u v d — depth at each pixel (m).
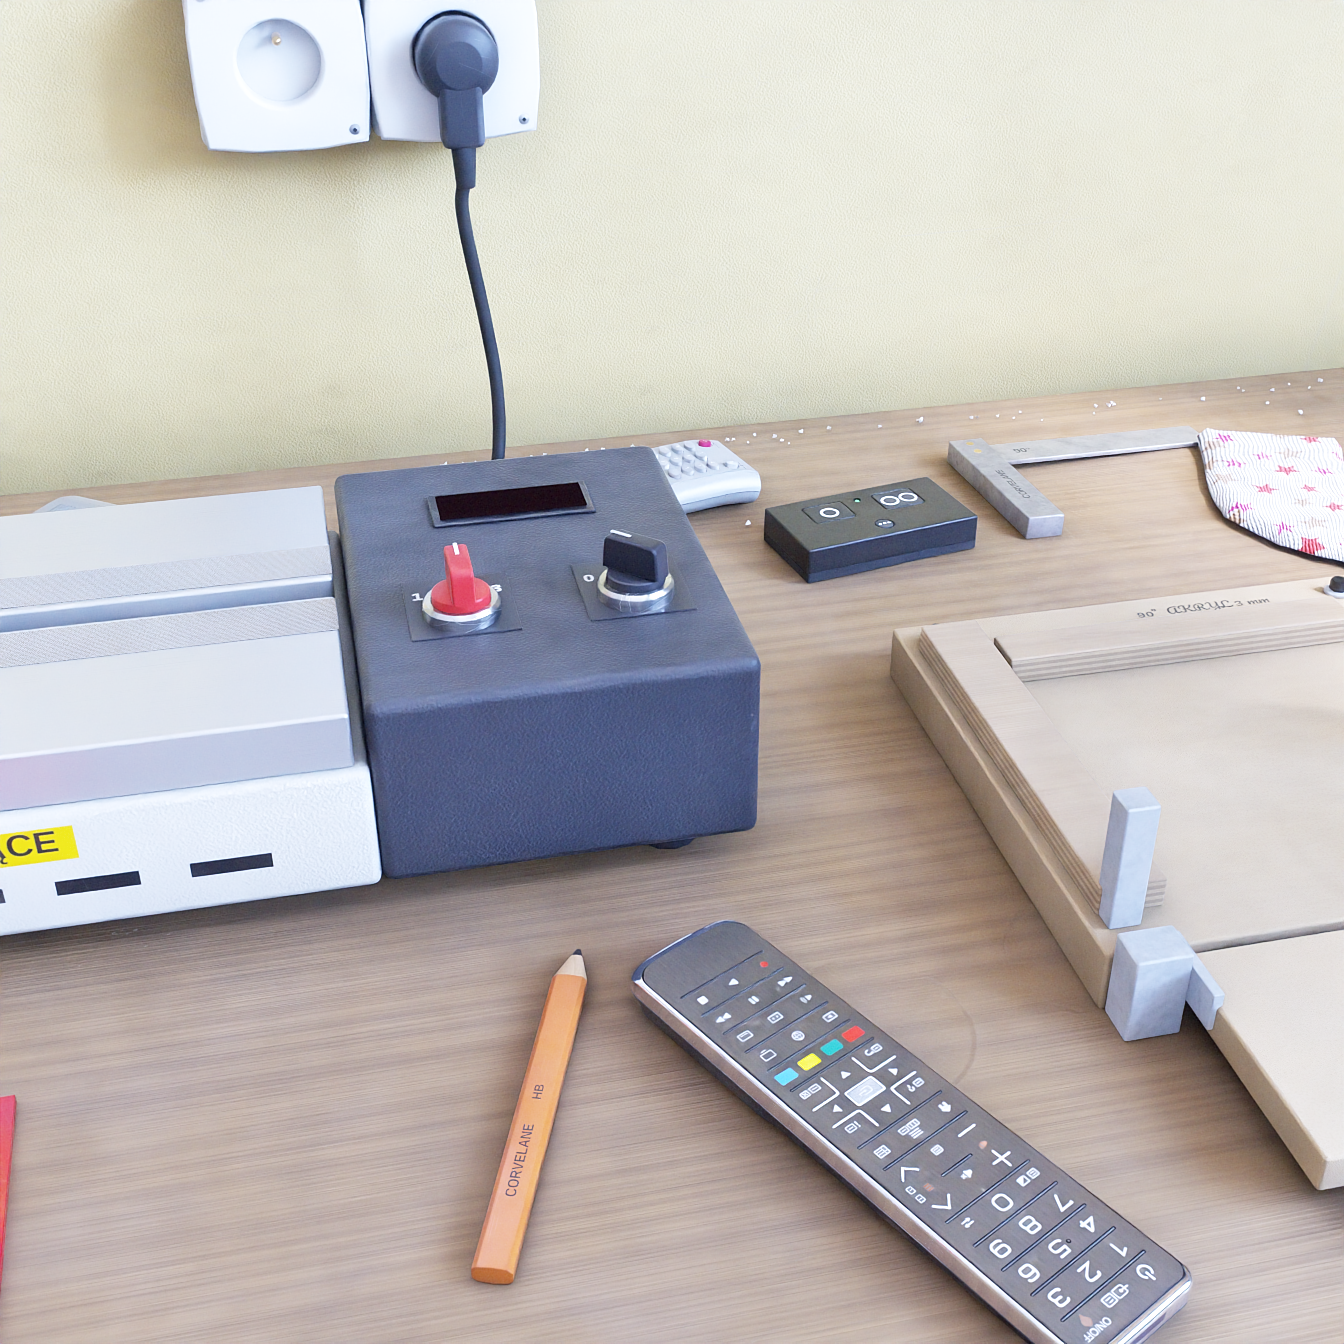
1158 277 1.035
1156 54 0.964
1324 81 0.994
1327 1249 0.501
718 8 0.899
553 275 0.954
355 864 0.618
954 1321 0.481
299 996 0.594
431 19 0.828
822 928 0.623
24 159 0.864
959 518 0.858
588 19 0.888
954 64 0.942
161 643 0.629
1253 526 0.878
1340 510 0.885
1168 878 0.608
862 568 0.847
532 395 0.987
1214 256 1.036
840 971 0.604
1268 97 0.991
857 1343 0.475
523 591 0.653
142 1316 0.484
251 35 0.820
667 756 0.623
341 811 0.605
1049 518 0.874
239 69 0.827
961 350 1.032
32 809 0.581
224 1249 0.503
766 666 0.775
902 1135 0.518
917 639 0.748
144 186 0.883
